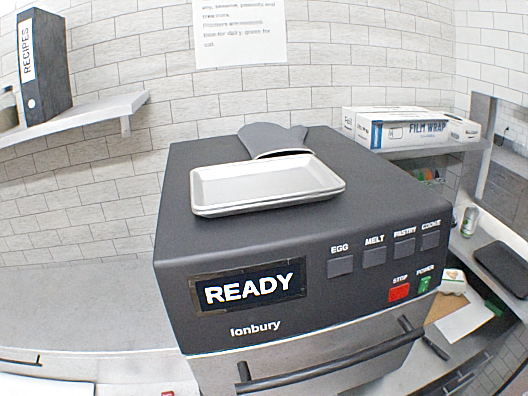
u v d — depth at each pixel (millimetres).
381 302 465
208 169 570
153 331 706
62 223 938
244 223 439
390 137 830
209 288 386
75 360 618
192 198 454
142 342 669
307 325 440
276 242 396
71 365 630
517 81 728
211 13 779
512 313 772
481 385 950
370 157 660
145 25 748
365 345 513
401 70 991
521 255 843
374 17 883
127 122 858
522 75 695
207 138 862
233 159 686
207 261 377
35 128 531
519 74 708
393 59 966
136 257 1069
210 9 773
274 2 802
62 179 876
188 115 903
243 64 872
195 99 887
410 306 493
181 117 901
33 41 461
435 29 940
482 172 1234
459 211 1185
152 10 733
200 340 407
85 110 602
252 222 441
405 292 468
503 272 787
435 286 492
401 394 632
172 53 809
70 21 669
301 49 890
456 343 742
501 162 2103
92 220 965
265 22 827
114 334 684
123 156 904
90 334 673
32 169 827
